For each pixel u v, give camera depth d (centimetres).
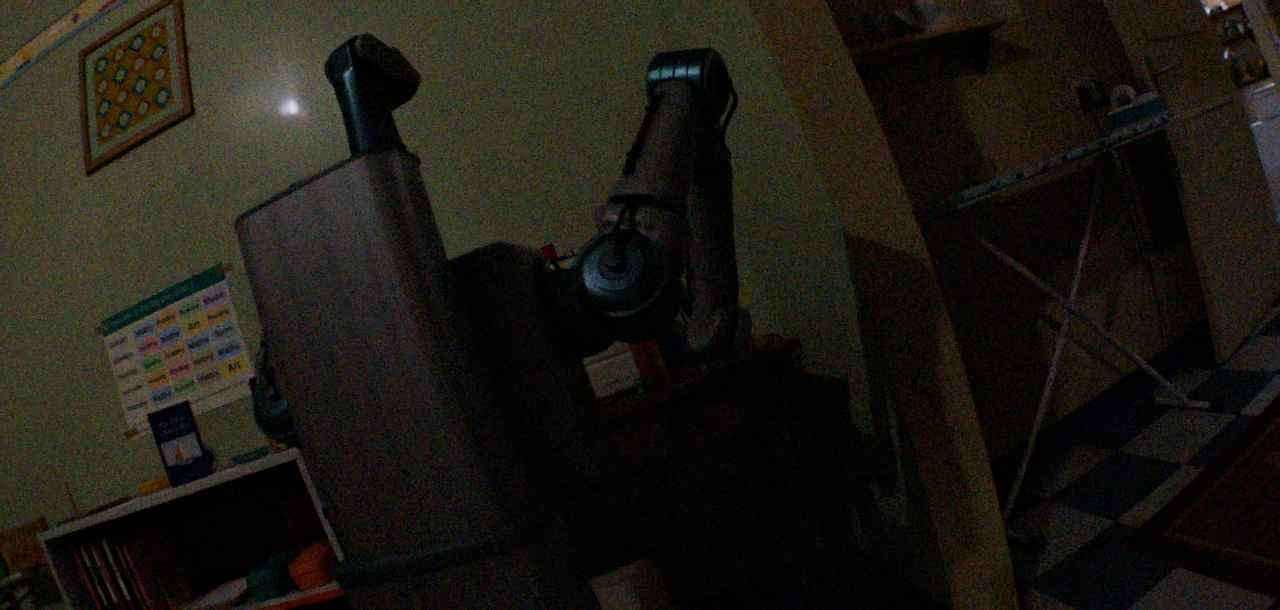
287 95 164.4
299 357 51.1
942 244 184.5
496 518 50.6
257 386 71.0
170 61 159.0
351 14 167.8
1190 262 199.1
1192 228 176.0
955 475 118.0
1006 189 143.9
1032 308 187.5
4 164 148.6
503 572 48.8
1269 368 151.4
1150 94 163.0
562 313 67.0
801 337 159.6
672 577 169.7
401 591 49.3
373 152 51.0
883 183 119.3
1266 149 279.9
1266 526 92.1
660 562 169.6
